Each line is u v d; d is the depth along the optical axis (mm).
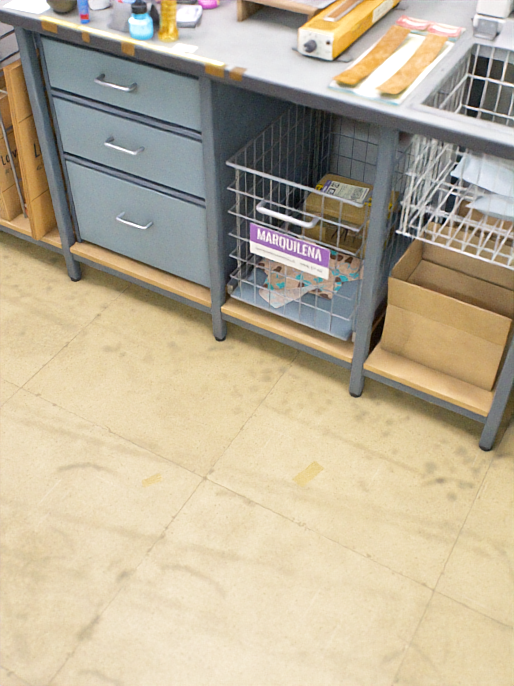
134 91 1878
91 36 1748
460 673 1582
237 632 1643
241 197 2119
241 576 1735
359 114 1522
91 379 2162
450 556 1771
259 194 2214
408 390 1995
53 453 1979
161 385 2146
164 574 1739
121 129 1981
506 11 1694
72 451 1984
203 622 1659
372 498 1882
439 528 1823
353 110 1523
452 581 1727
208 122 1776
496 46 1685
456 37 1725
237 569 1748
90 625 1654
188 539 1802
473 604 1688
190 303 2233
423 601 1693
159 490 1899
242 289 2149
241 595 1703
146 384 2148
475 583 1723
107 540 1800
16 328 2309
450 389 1947
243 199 2134
